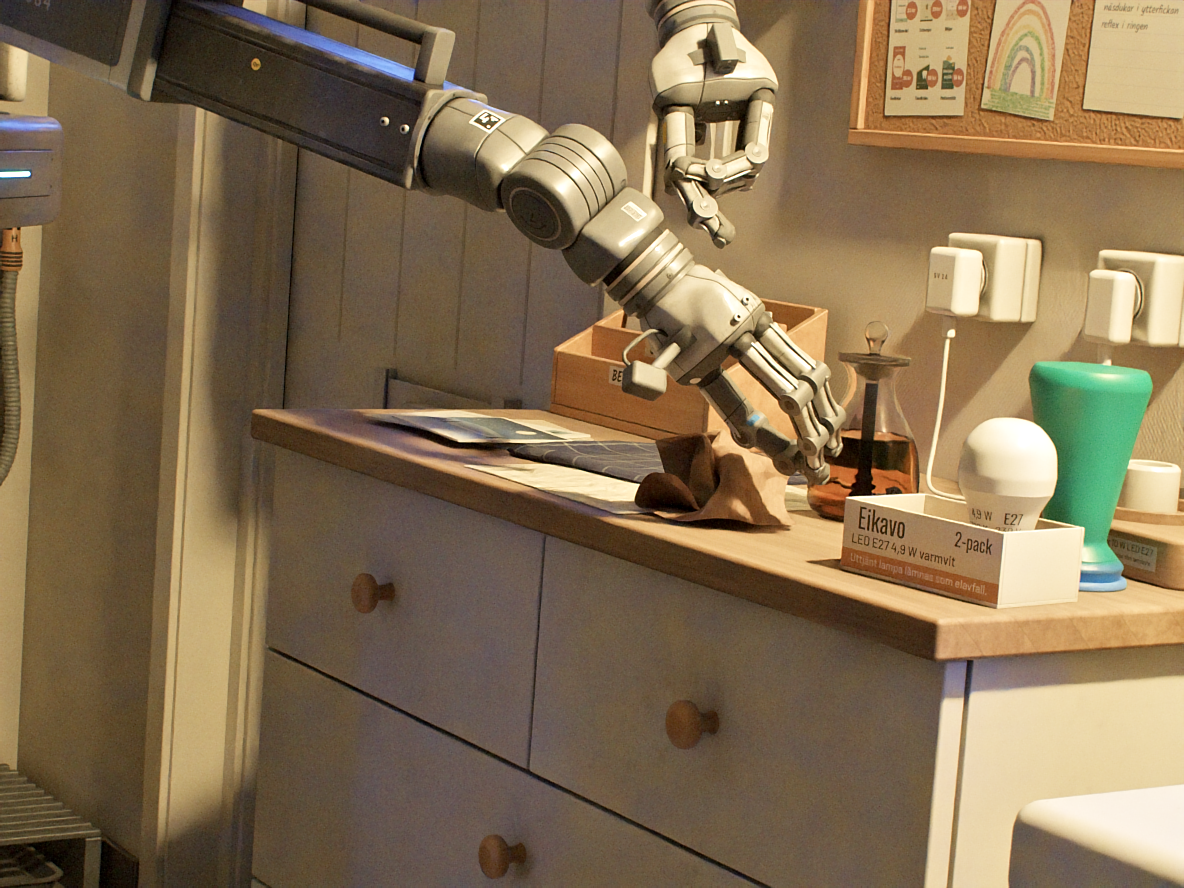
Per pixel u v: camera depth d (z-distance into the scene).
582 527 1.785
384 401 3.113
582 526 1.785
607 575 1.795
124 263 3.562
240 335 3.395
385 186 3.155
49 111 3.799
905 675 1.524
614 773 1.789
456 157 1.717
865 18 2.164
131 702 3.546
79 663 3.707
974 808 1.520
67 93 3.739
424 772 2.017
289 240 3.364
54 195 2.095
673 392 2.196
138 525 3.523
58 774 3.778
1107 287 1.853
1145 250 1.916
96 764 3.654
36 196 2.050
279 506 2.234
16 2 1.914
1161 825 1.105
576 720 1.830
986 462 1.532
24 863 3.688
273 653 2.246
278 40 1.792
